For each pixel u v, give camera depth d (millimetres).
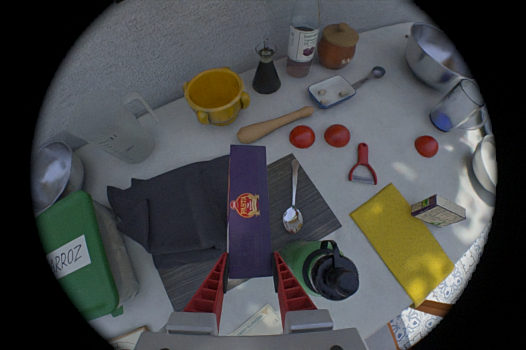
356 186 460
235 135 513
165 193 456
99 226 374
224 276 142
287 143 503
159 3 341
